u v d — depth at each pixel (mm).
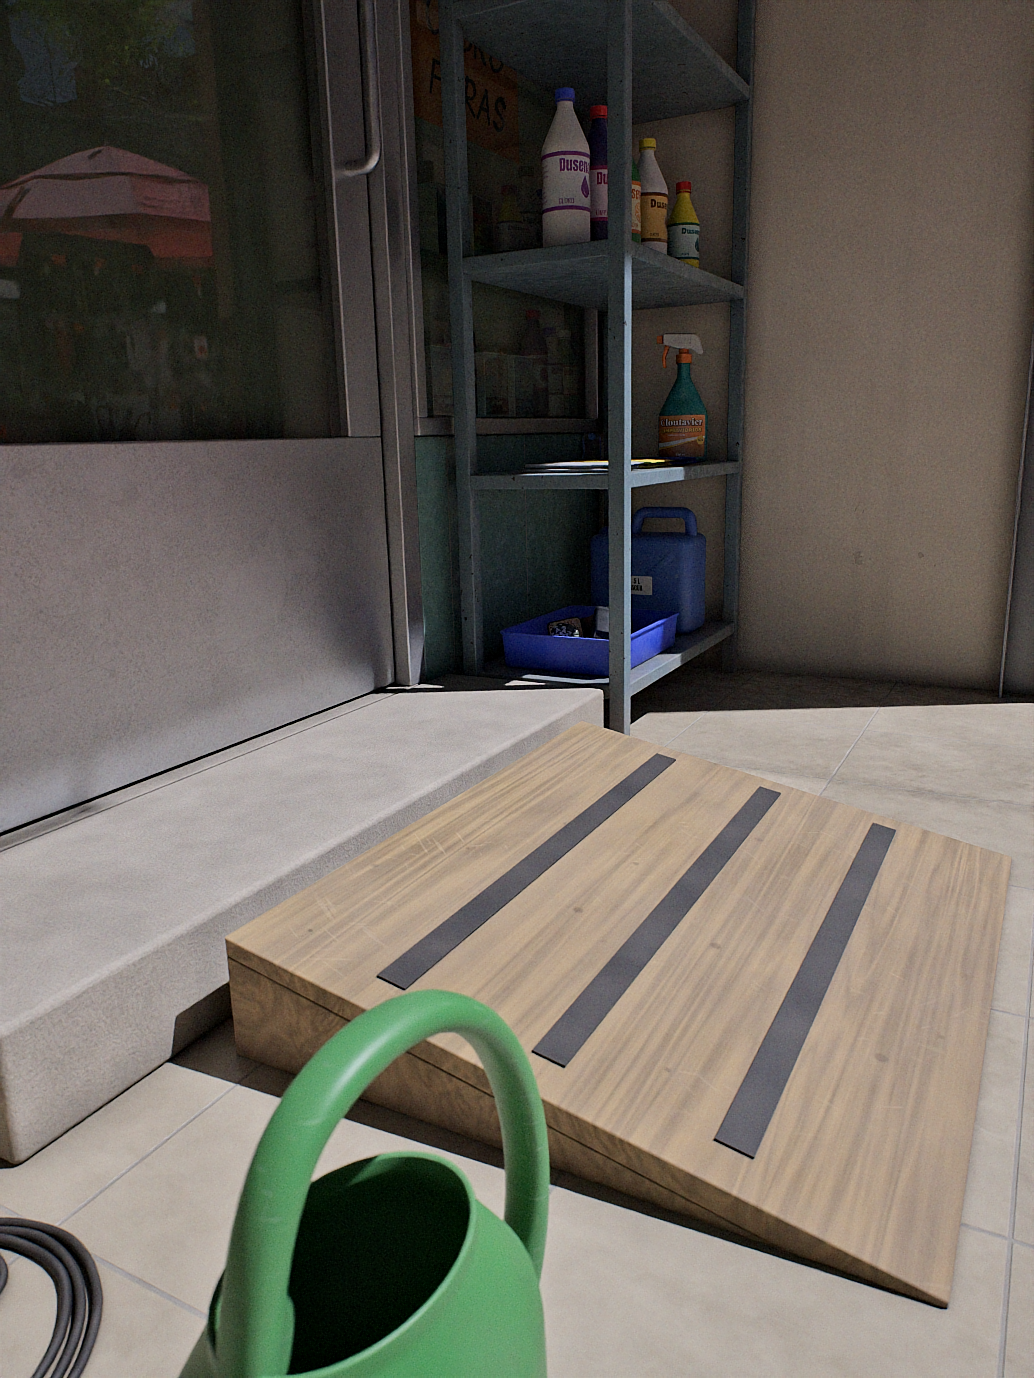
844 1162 726
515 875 1048
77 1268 669
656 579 2135
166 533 1284
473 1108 782
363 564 1654
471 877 1037
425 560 1761
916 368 2022
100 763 1227
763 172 2078
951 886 1167
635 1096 761
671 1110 752
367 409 1625
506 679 1824
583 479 1664
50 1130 793
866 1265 646
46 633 1144
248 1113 829
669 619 1978
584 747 1422
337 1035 417
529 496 2081
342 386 1578
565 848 1120
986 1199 715
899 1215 686
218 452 1350
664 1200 713
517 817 1183
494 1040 487
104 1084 836
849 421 2105
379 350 1635
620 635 1693
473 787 1245
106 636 1217
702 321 2206
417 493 1722
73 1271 666
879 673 2191
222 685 1396
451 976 873
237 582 1403
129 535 1233
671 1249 679
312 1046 857
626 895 1045
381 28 1521
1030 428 1942
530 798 1238
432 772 1299
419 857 1062
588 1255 676
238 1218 376
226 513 1373
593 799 1260
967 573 2061
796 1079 805
